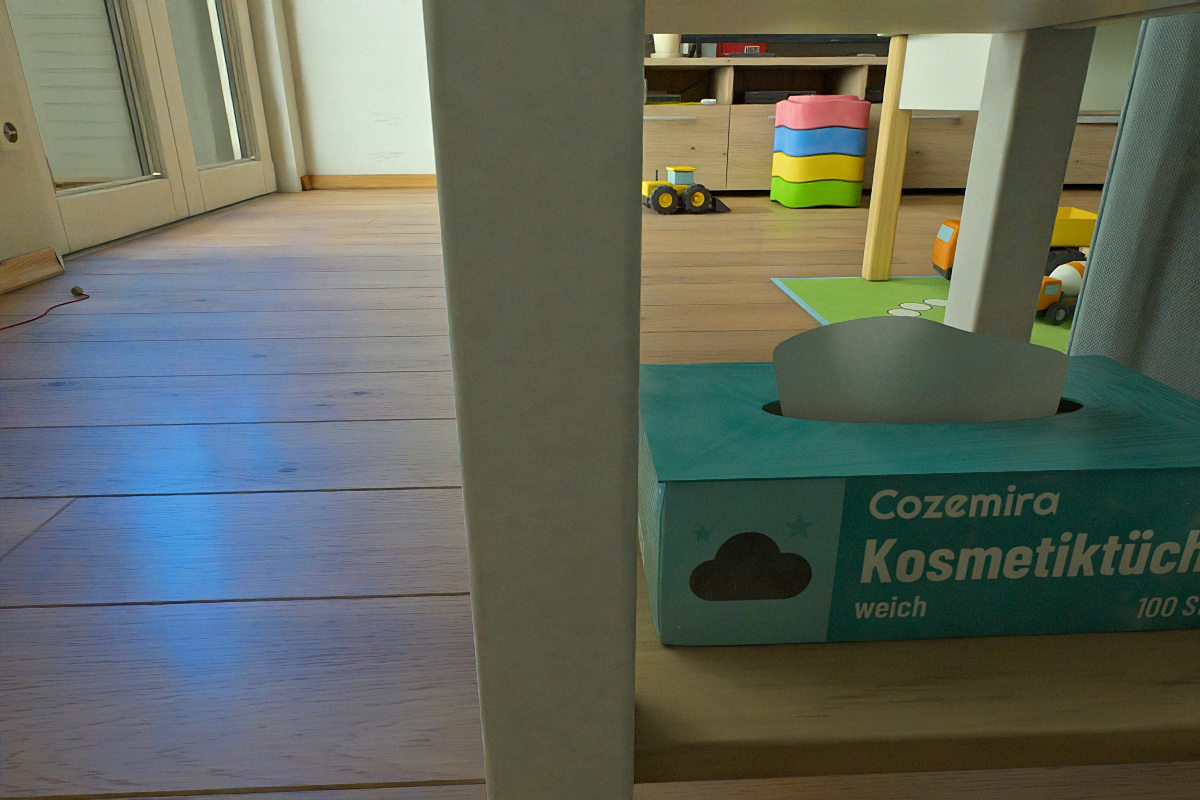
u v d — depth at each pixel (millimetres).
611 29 141
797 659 262
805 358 298
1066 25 416
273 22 2989
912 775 421
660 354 1125
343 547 641
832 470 247
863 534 253
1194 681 251
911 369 287
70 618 554
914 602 264
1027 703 243
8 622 550
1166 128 444
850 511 250
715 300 1429
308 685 489
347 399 960
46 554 633
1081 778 419
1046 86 441
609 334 162
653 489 265
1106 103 1063
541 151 148
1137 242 466
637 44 142
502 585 185
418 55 3172
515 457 172
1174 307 438
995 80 463
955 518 252
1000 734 232
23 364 1096
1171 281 440
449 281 158
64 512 698
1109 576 264
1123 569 263
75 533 664
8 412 925
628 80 144
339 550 636
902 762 234
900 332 285
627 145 148
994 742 232
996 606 266
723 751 229
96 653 518
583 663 194
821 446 264
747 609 262
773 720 236
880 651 266
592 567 184
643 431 297
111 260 1827
